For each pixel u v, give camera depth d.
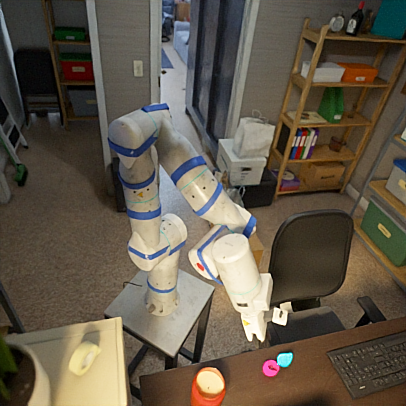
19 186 3.092
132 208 0.911
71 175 3.320
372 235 2.768
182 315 1.272
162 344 1.171
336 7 2.537
